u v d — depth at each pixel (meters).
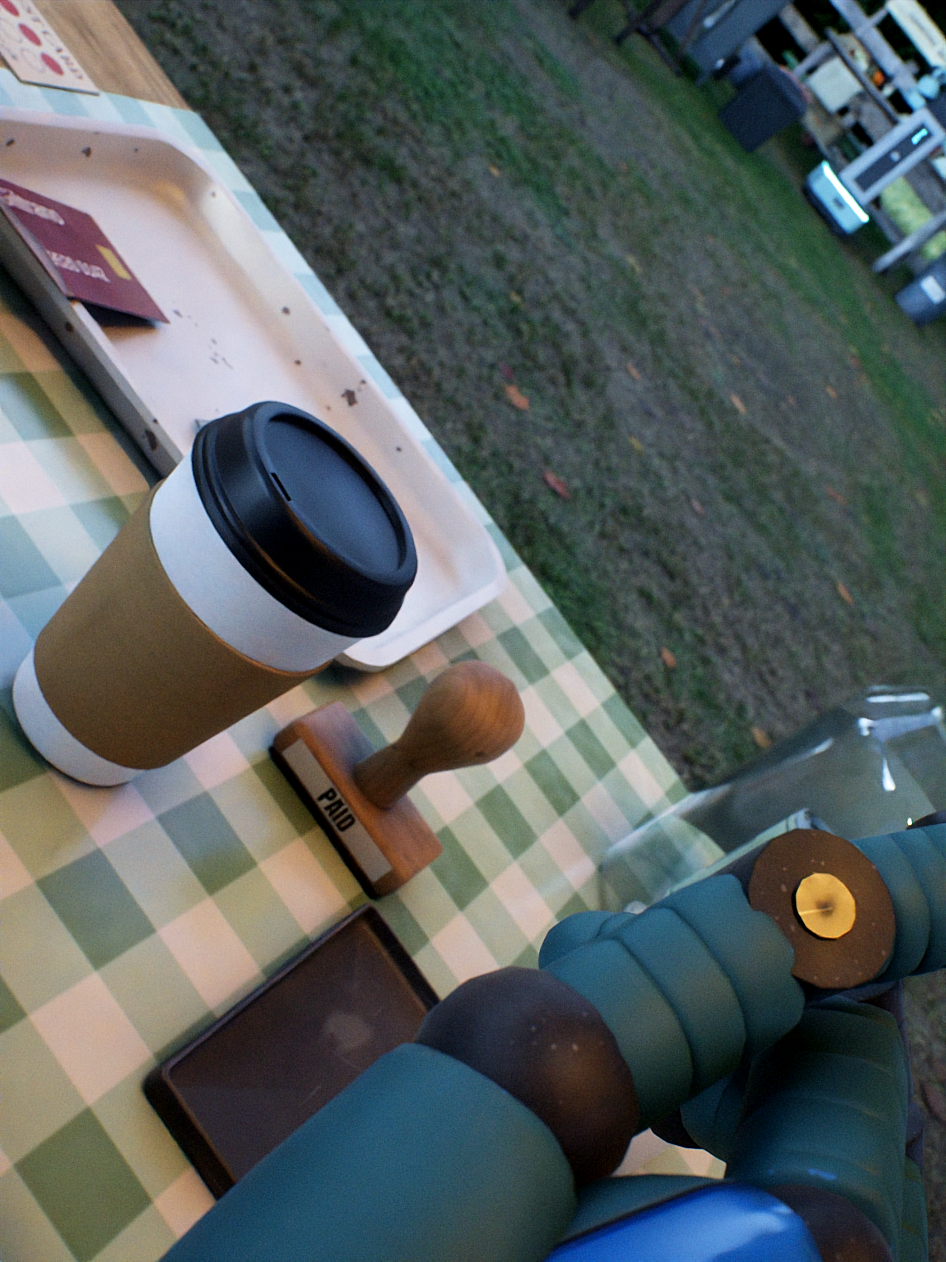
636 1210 0.122
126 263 0.553
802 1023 0.155
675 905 0.141
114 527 0.457
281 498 0.320
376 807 0.446
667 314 4.841
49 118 0.542
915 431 7.722
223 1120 0.346
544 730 0.602
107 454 0.478
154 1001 0.355
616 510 3.267
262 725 0.455
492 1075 0.125
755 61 11.248
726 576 3.602
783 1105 0.141
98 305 0.527
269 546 0.321
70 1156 0.312
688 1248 0.117
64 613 0.362
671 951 0.137
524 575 0.681
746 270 6.604
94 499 0.458
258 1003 0.378
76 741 0.365
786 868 0.144
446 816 0.506
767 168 9.843
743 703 3.115
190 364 0.553
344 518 0.344
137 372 0.520
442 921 0.467
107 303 0.501
